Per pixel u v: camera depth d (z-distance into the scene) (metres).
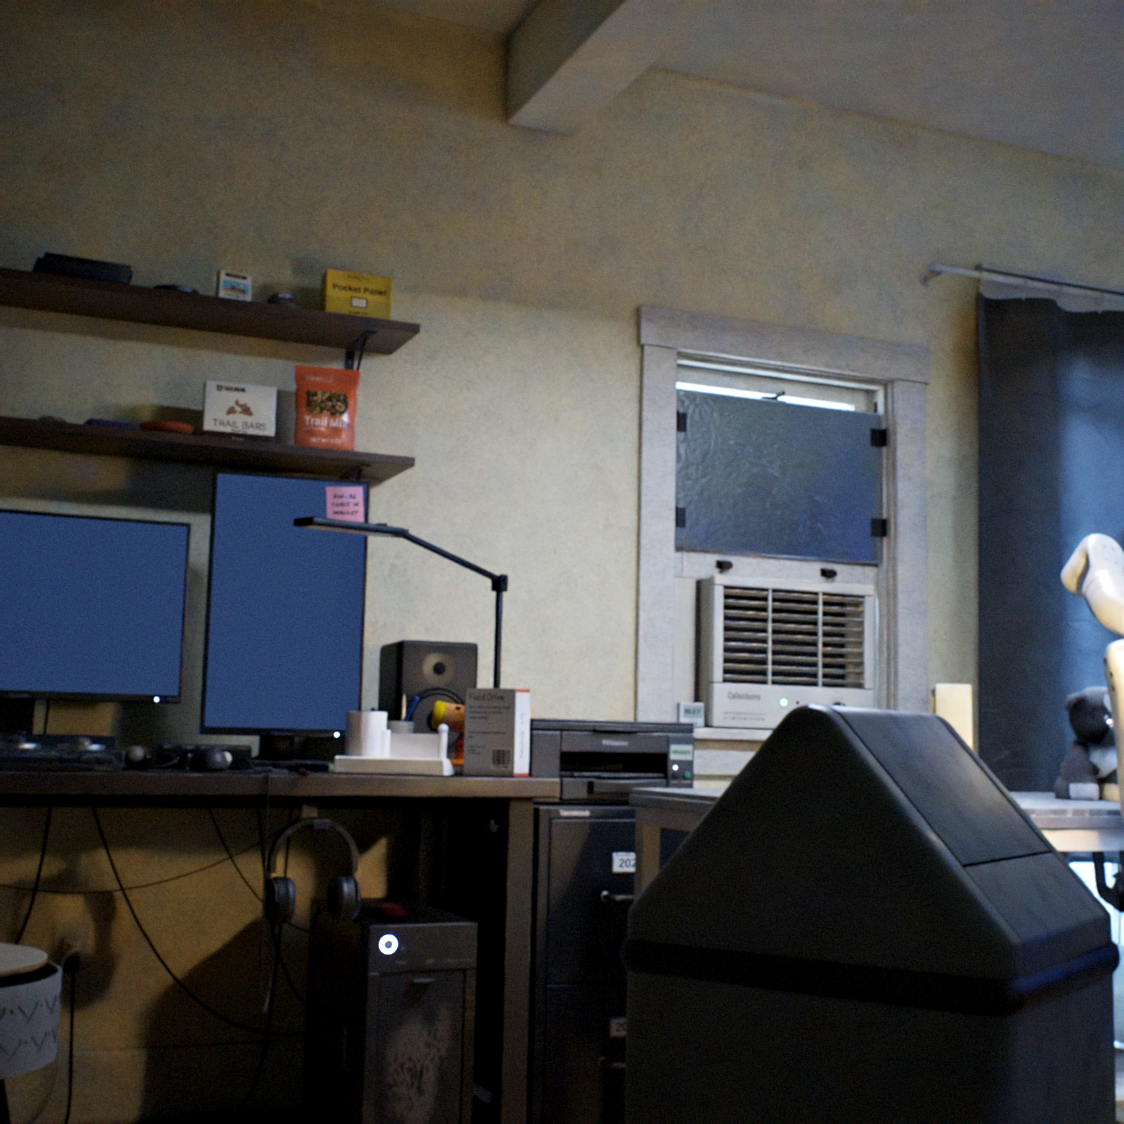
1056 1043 1.297
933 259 4.149
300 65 3.481
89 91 3.283
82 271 3.054
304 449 3.164
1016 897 1.308
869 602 3.890
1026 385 4.129
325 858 3.315
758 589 3.890
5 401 3.148
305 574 3.073
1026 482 4.094
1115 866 4.196
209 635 3.004
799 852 1.312
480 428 3.565
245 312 3.169
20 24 3.240
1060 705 4.036
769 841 1.329
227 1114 3.160
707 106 3.909
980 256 4.215
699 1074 1.342
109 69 3.305
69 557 2.907
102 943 3.114
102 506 3.204
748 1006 1.323
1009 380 4.137
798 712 1.335
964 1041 1.212
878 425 4.052
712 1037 1.339
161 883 3.173
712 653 3.702
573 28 3.304
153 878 3.167
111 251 3.267
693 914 1.364
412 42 3.598
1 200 3.187
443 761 2.742
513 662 3.537
